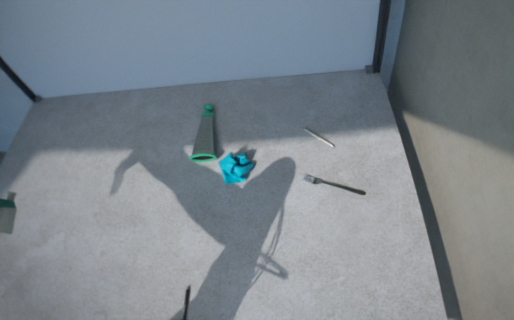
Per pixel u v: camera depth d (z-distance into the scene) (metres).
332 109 1.091
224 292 0.656
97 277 0.652
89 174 0.910
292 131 1.031
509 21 0.531
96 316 0.565
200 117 1.090
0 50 0.937
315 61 1.173
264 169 0.930
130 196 0.857
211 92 1.179
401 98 1.326
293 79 1.208
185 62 1.118
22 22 0.859
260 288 0.666
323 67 1.203
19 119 1.446
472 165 0.732
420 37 1.025
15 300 0.539
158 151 0.985
